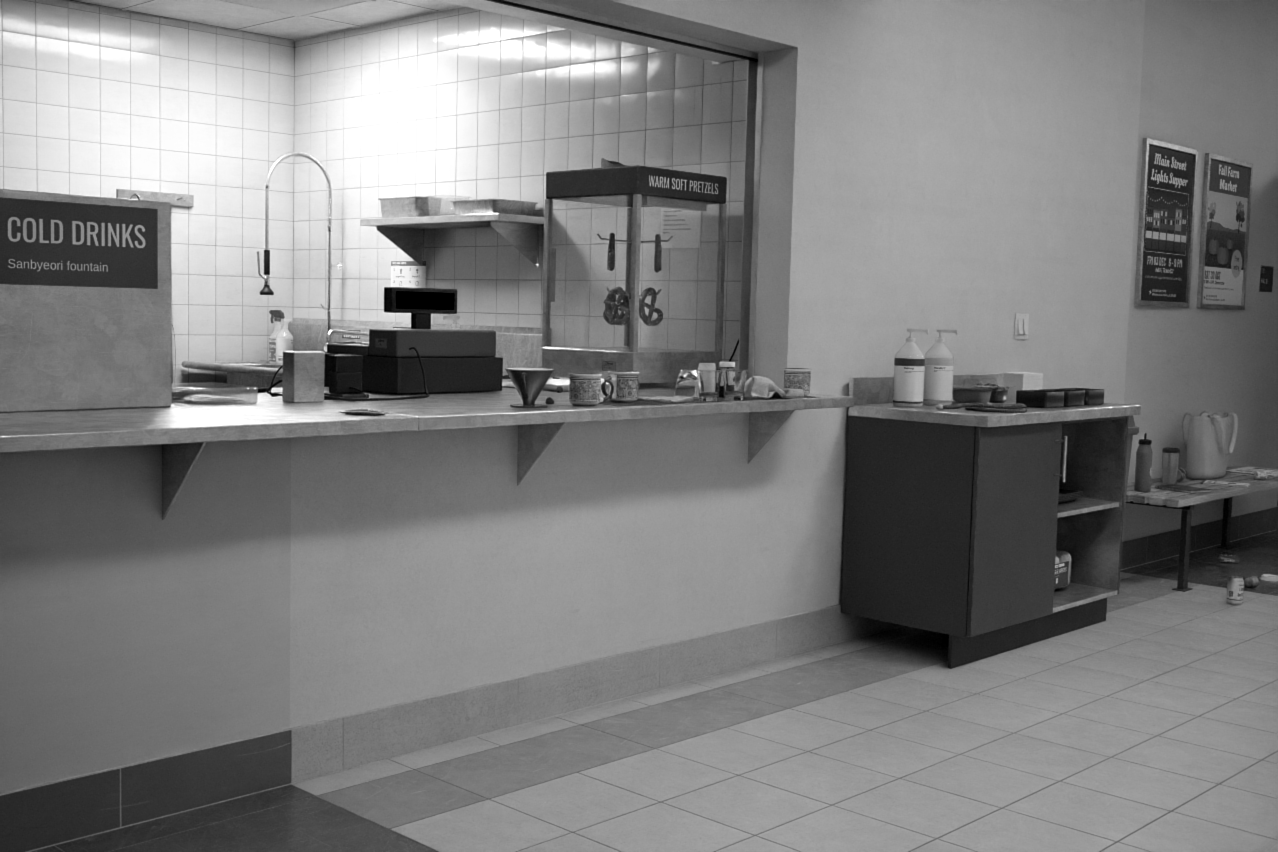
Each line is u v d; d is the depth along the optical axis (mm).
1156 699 4625
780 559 5022
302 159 7462
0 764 3069
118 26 6774
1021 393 5370
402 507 3801
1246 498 8172
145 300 3533
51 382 3377
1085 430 5832
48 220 3343
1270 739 4211
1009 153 5957
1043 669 4985
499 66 6341
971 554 4887
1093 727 4288
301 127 7457
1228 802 3646
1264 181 8012
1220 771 3897
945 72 5558
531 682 4180
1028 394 5350
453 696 3967
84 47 6663
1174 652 5293
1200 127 7330
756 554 4921
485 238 6456
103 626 3215
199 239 7160
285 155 6891
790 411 4709
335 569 3660
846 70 5089
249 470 3457
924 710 4427
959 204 5703
